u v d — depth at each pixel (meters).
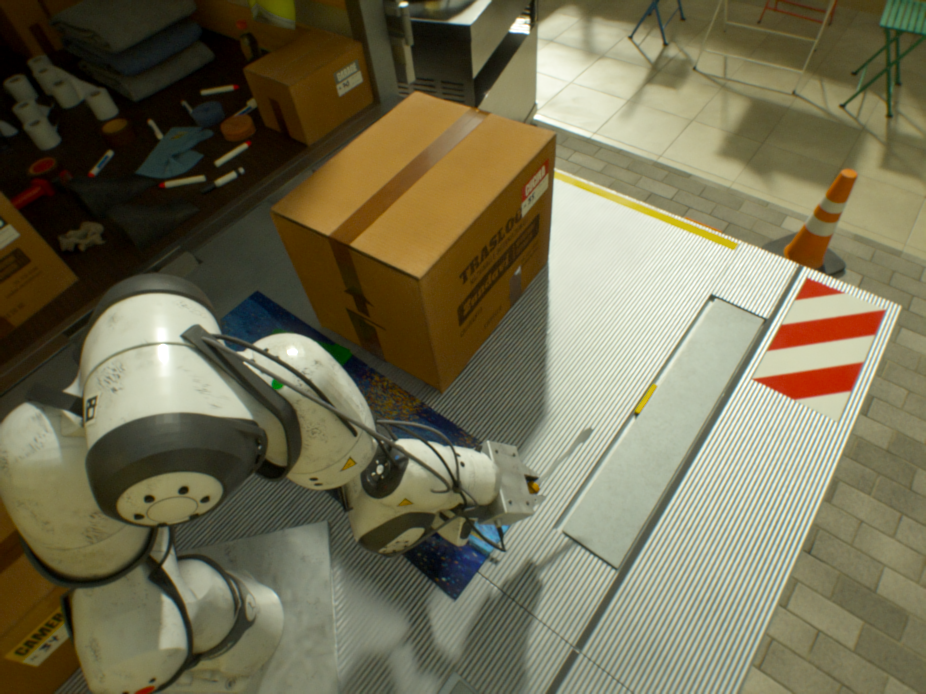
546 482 1.018
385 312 1.029
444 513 0.776
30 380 1.260
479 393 1.143
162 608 0.575
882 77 3.220
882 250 2.411
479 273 1.049
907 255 2.382
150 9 1.898
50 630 0.801
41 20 2.240
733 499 0.970
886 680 1.481
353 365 1.207
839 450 1.006
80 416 0.411
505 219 1.042
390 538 0.701
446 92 2.293
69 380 1.250
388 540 0.702
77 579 0.498
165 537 0.638
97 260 1.490
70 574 0.490
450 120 1.126
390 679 0.848
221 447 0.388
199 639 0.707
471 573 0.931
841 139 2.895
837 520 1.749
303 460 0.501
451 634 0.880
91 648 0.537
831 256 2.384
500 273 1.134
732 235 2.536
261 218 1.535
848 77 3.243
